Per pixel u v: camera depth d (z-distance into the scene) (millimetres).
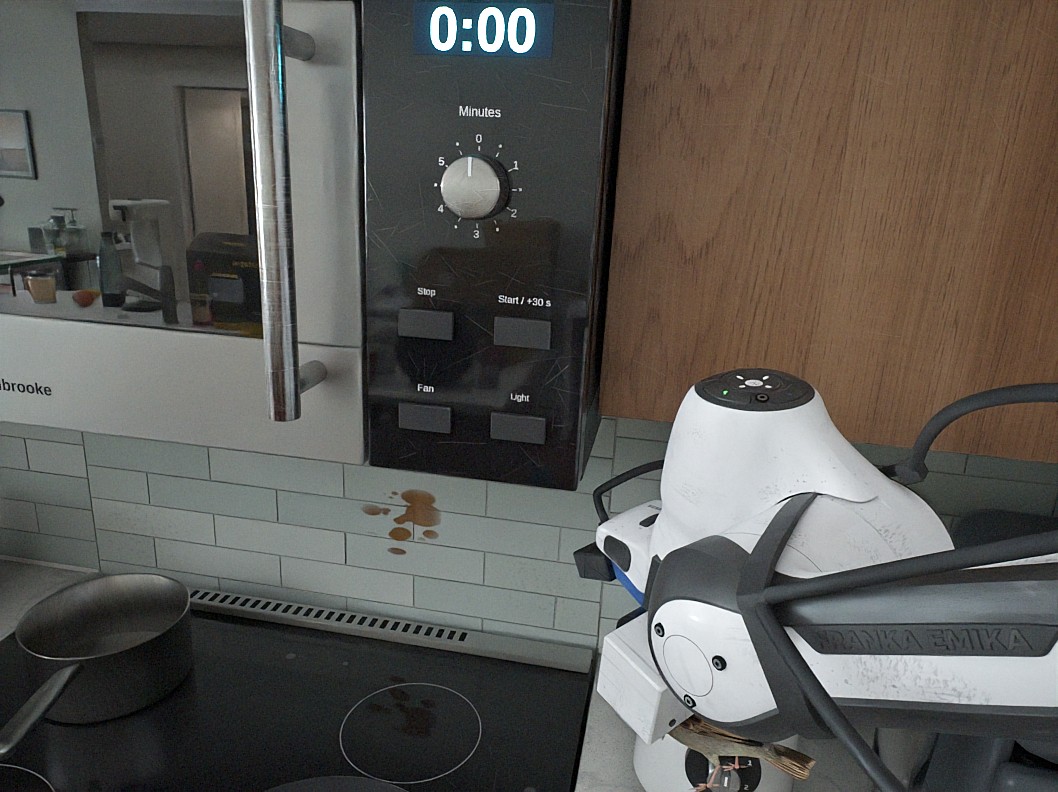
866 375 559
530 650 1010
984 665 272
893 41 496
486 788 804
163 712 889
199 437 604
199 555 1129
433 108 498
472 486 1011
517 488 998
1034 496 876
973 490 887
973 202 514
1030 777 639
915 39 494
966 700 281
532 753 854
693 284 564
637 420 940
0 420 637
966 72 493
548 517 1002
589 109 480
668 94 531
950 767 756
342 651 1011
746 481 441
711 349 575
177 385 594
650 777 791
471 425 558
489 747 859
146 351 591
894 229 528
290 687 939
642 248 564
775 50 510
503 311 529
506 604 1052
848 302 547
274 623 1064
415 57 492
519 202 505
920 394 556
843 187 526
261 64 449
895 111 507
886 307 543
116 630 1016
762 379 460
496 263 520
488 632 1071
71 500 1146
